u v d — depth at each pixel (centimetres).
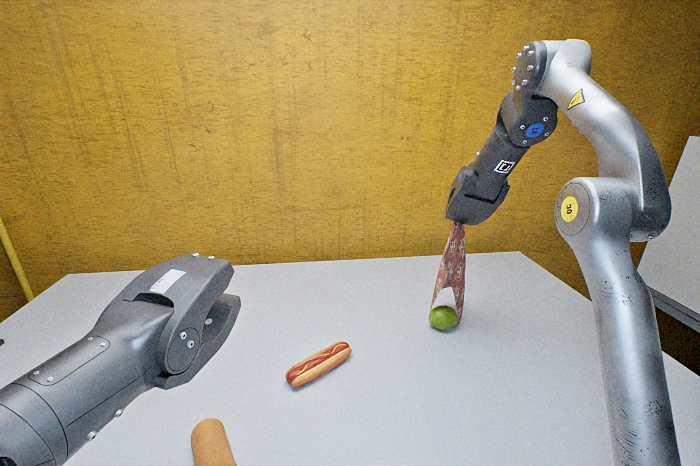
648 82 108.6
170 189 104.1
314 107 99.8
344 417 56.7
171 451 51.1
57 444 20.7
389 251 121.5
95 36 87.1
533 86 43.1
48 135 94.6
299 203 110.6
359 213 114.4
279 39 92.0
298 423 55.6
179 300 29.8
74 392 22.1
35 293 112.1
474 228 121.9
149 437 53.2
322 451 51.2
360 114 102.0
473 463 49.7
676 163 121.1
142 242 109.6
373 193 112.2
